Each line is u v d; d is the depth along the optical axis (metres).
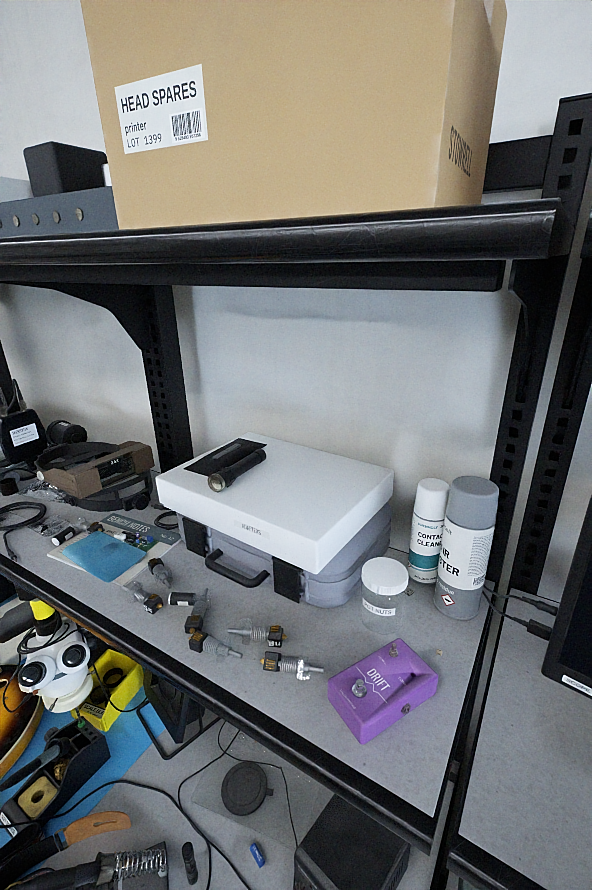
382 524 0.698
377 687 0.496
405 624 0.623
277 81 0.323
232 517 0.615
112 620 0.640
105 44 0.378
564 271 0.517
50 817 0.818
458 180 0.354
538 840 0.394
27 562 0.767
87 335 1.273
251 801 0.848
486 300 0.694
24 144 1.129
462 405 0.772
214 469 0.704
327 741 0.475
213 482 0.650
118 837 0.813
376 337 0.811
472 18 0.302
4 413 1.005
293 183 0.343
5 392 1.412
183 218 0.403
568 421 0.570
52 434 1.136
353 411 0.892
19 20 0.995
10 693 1.020
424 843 0.399
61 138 1.054
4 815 0.820
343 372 0.873
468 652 0.578
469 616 0.627
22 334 1.457
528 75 0.578
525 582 0.680
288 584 0.633
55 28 0.951
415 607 0.652
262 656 0.577
